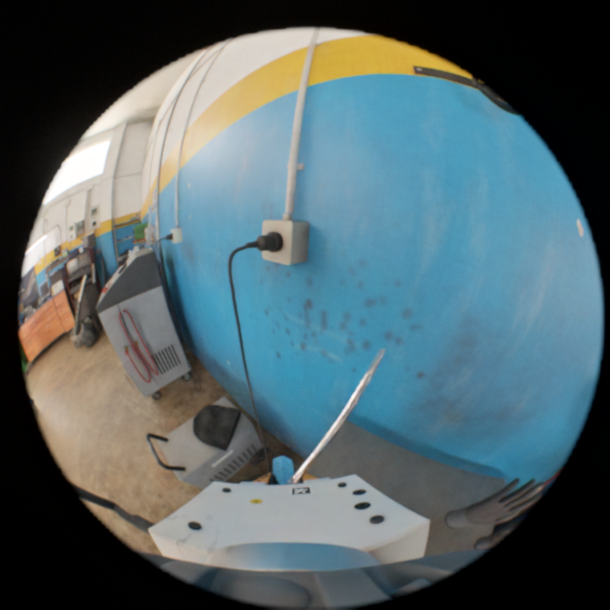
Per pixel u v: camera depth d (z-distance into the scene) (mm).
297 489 80
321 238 312
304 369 500
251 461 766
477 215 144
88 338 1137
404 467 288
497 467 185
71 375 673
